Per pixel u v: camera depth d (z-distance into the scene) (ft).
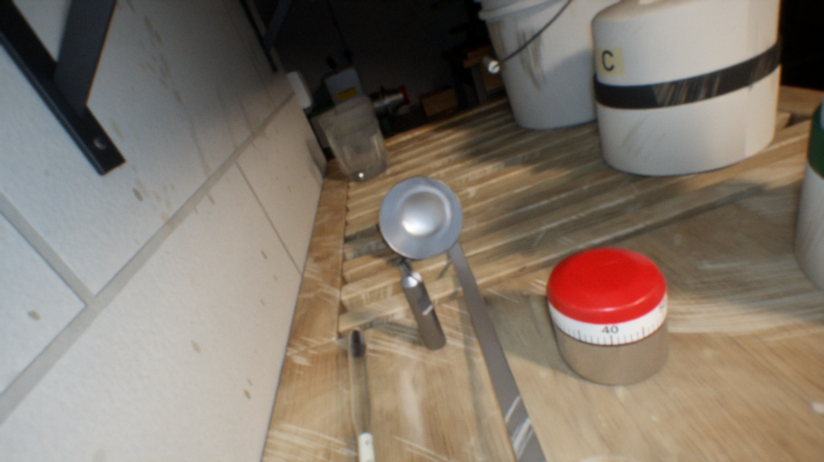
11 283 0.542
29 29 0.694
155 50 1.119
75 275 0.638
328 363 1.114
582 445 0.714
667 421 0.701
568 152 1.721
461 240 1.492
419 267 1.366
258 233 1.355
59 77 0.701
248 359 1.031
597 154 1.616
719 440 0.651
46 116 0.690
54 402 0.542
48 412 0.530
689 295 0.903
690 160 1.258
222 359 0.927
